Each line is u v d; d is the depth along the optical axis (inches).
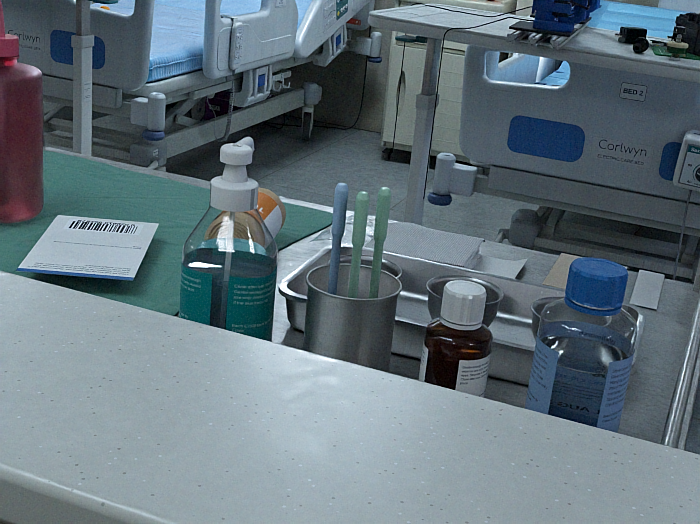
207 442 18.71
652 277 40.85
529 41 89.79
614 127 110.98
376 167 188.59
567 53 91.20
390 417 20.21
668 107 108.27
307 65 215.38
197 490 17.27
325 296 27.32
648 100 108.80
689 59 91.10
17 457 17.69
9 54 37.91
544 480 18.58
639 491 18.53
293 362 22.05
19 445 18.04
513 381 30.97
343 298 27.11
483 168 121.37
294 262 38.84
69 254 35.57
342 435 19.39
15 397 19.58
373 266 28.04
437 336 28.01
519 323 35.19
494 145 116.56
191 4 181.26
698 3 178.10
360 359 27.83
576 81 110.98
